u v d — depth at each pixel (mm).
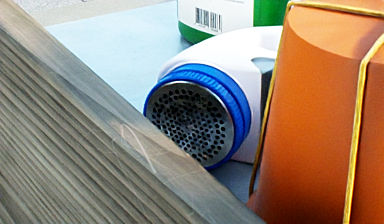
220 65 590
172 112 622
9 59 479
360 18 396
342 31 386
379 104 363
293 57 386
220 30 734
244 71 584
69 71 436
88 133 407
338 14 401
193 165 364
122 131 387
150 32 784
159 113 591
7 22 486
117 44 766
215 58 595
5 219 534
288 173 393
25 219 503
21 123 481
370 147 367
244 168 601
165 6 831
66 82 427
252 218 333
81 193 427
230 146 580
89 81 427
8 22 486
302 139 384
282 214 398
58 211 457
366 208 373
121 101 410
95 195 413
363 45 374
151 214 367
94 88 421
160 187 356
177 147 376
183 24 762
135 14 817
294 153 389
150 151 373
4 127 506
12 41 471
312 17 399
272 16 721
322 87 373
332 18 397
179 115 626
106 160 395
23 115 476
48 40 466
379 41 372
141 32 785
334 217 380
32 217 492
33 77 453
